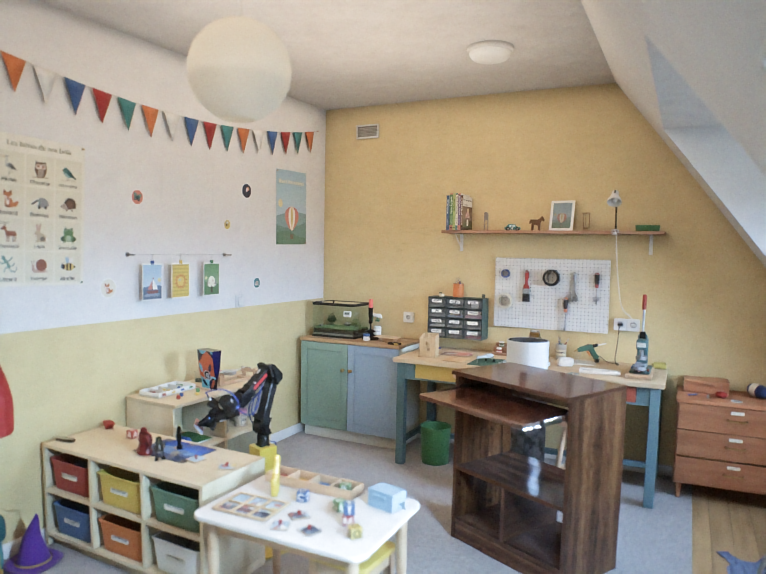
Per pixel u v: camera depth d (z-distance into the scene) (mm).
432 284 4752
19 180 2779
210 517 2229
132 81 3333
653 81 2559
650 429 3491
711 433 3538
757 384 3629
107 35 3168
